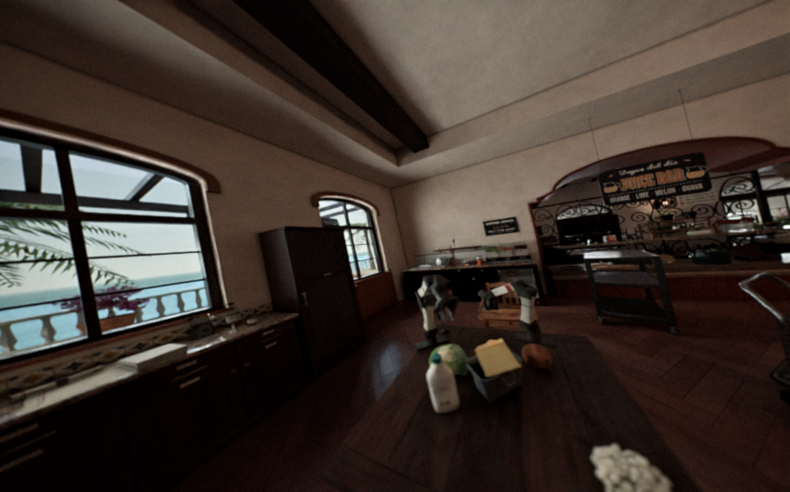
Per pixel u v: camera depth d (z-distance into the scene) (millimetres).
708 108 2321
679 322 1900
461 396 690
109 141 1249
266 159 2131
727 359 1362
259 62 1505
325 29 1350
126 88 1375
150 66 1251
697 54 1789
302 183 2460
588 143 2829
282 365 1494
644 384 1240
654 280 1861
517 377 699
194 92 1468
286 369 1511
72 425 801
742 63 1855
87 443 822
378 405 694
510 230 3363
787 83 2075
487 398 651
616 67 2030
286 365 1517
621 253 2081
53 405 769
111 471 850
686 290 2392
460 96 2250
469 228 3685
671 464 431
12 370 914
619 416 551
